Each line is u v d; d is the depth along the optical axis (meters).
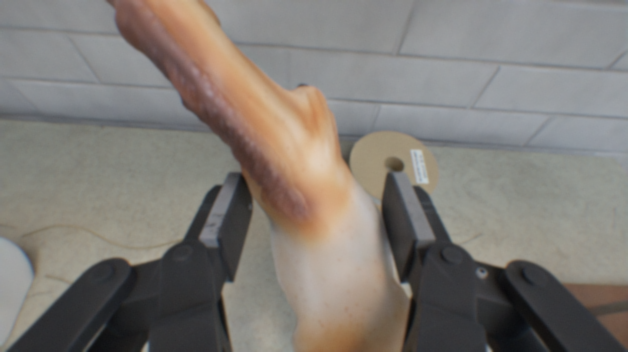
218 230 0.085
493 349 0.078
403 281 0.094
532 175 0.383
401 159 0.355
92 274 0.070
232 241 0.094
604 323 0.276
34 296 0.271
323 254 0.099
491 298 0.071
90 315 0.063
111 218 0.317
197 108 0.070
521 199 0.361
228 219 0.089
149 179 0.346
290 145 0.087
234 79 0.072
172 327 0.056
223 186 0.103
